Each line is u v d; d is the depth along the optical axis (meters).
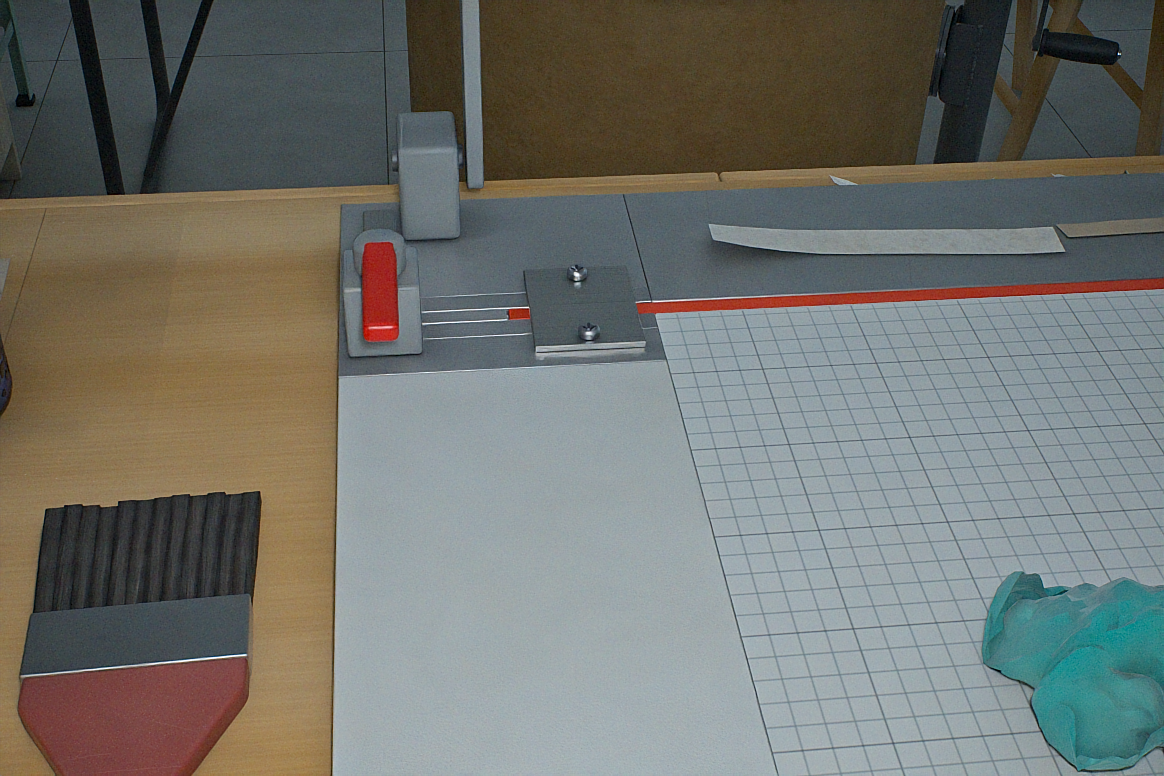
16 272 0.716
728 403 0.622
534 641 0.516
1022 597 0.520
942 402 0.626
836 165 1.437
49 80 2.705
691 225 0.731
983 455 0.600
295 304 0.701
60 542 0.559
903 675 0.508
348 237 0.715
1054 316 0.677
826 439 0.605
